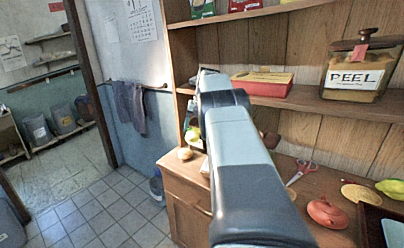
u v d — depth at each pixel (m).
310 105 0.485
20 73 2.884
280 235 0.130
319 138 0.645
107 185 1.986
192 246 1.035
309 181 0.618
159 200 1.544
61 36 3.168
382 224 0.442
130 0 1.185
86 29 1.702
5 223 1.308
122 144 2.149
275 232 0.130
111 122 2.077
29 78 2.986
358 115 0.412
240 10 0.603
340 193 0.554
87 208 1.732
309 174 0.644
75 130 3.205
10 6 2.591
